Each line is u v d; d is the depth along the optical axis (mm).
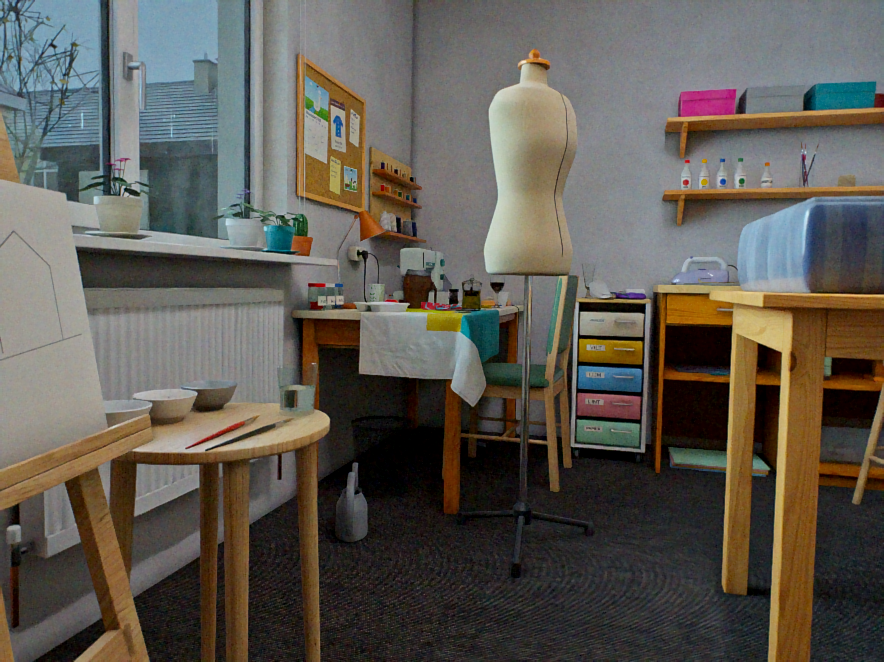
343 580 1934
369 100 3300
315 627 1246
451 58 3865
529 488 2842
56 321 750
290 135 2550
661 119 3582
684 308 3032
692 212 3565
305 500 1219
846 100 3156
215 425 1123
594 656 1563
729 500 1885
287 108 2521
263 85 2540
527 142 2016
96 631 1633
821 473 2945
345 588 1884
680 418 3614
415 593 1861
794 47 3398
